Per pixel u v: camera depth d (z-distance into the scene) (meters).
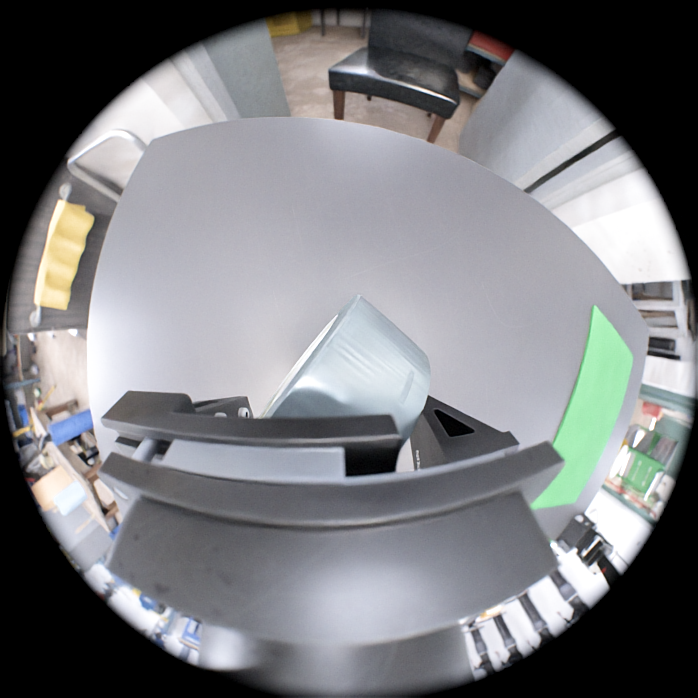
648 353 0.733
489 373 0.233
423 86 0.356
